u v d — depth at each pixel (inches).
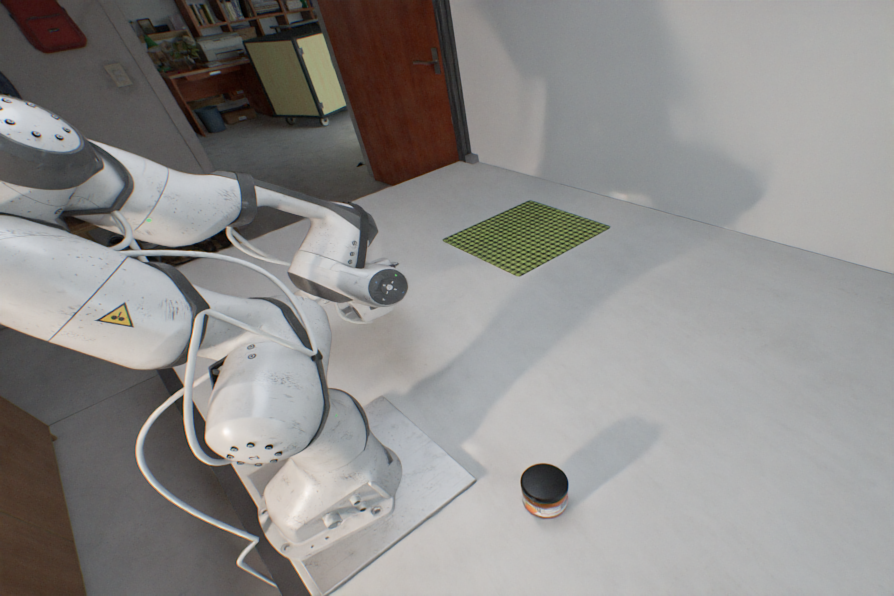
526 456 30.47
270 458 17.92
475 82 64.32
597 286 44.42
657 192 53.73
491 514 27.60
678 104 45.97
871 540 24.28
